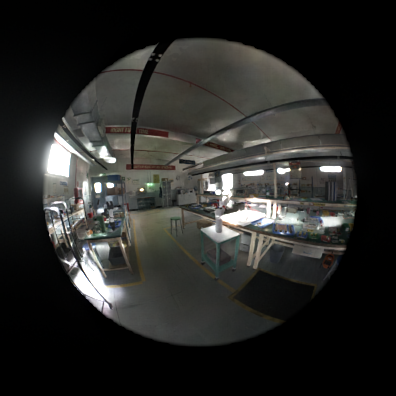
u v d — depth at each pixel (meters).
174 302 0.772
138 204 5.891
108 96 0.973
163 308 0.653
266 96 1.383
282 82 0.785
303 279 0.631
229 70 0.911
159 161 6.606
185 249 2.035
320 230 0.667
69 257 0.678
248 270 1.262
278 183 5.368
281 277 0.893
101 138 1.622
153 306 0.651
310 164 1.264
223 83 1.270
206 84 1.273
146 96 1.441
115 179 1.984
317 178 3.408
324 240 0.496
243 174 7.675
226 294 0.884
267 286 0.838
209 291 0.966
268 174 6.047
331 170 2.555
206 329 0.388
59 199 1.255
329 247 0.410
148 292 0.863
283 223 1.262
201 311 0.652
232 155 3.792
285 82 0.742
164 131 3.038
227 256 1.315
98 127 1.222
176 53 0.521
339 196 2.026
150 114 2.119
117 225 1.397
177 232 2.914
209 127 3.110
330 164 0.869
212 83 1.292
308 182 3.919
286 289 0.641
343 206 0.483
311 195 3.797
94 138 1.482
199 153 5.649
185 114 2.350
